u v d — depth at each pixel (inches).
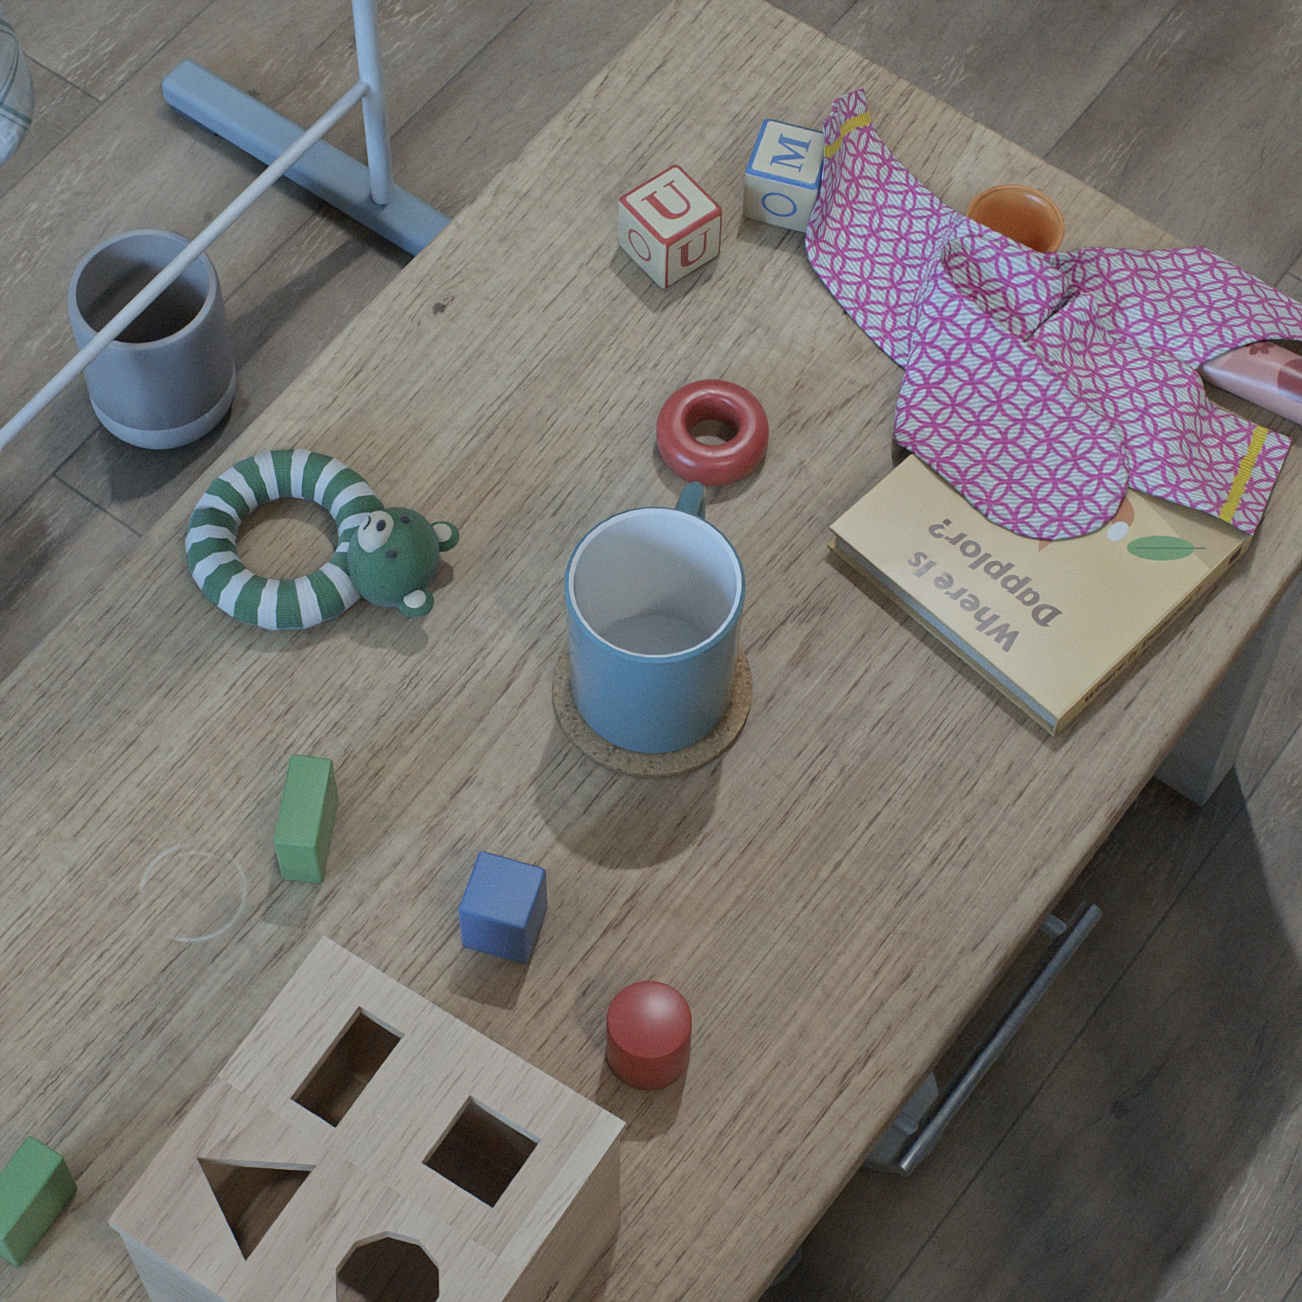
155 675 56.88
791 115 63.81
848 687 56.90
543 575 58.06
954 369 59.27
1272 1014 71.42
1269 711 75.55
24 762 55.93
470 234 62.13
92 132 84.48
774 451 59.53
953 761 56.14
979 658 56.91
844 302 61.22
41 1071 52.85
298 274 82.01
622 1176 52.03
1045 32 86.68
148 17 86.66
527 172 62.96
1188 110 85.29
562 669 56.82
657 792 55.76
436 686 56.83
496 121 84.75
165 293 78.60
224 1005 53.54
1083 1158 69.58
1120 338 60.51
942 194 62.79
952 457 58.45
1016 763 56.13
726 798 55.72
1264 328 60.01
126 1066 52.93
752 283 61.57
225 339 77.02
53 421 79.55
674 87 64.16
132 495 78.41
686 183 60.87
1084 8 87.17
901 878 54.94
